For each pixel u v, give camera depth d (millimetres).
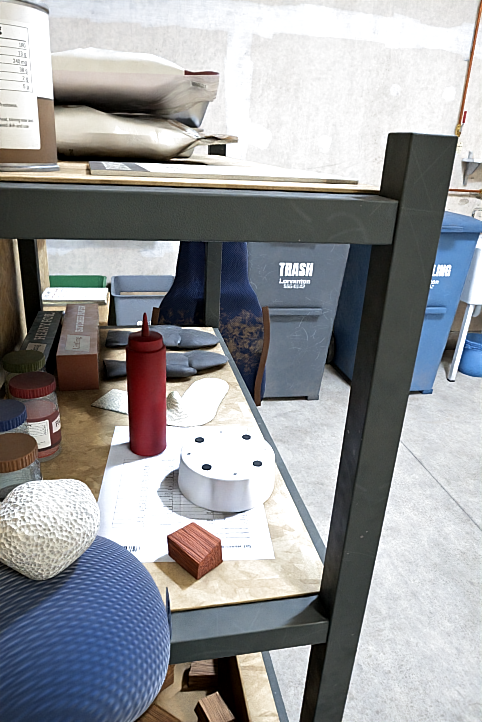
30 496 231
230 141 572
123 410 879
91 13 2695
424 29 3040
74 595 233
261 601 534
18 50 350
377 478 452
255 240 352
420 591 1740
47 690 206
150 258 3251
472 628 1609
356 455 443
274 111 3058
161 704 791
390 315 392
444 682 1437
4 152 367
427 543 1958
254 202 342
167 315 1336
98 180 350
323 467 2394
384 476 452
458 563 1868
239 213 343
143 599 257
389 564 1849
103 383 977
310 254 2623
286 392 2960
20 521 220
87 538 235
